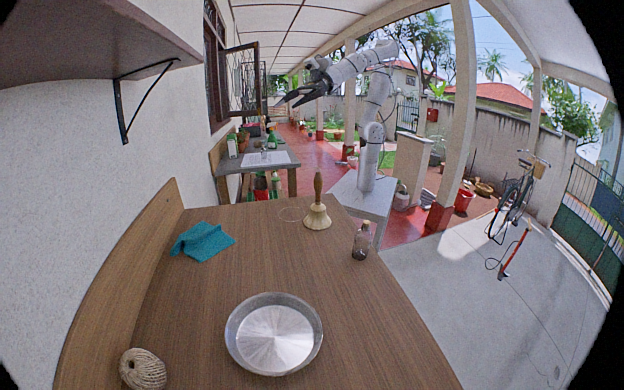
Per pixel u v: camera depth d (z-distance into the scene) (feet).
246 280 1.250
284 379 0.653
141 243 1.156
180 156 2.251
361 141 12.329
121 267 0.864
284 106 31.152
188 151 2.553
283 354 0.755
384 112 19.390
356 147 15.890
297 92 1.759
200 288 1.160
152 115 1.502
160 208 1.543
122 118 1.021
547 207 3.915
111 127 0.915
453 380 0.433
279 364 0.704
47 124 0.355
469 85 3.308
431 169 11.144
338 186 3.130
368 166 2.769
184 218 1.949
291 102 31.262
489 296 2.847
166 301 1.020
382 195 2.805
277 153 4.809
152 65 0.883
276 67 22.801
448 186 4.909
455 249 4.675
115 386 0.352
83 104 0.600
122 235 0.993
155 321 0.863
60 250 0.439
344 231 1.708
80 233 0.610
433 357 0.610
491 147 7.850
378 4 5.152
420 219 6.316
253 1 5.434
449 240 5.087
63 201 0.507
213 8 3.615
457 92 3.794
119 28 0.316
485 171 8.642
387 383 0.562
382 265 1.307
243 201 6.561
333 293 1.135
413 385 0.506
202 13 2.545
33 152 0.290
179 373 0.603
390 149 15.555
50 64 0.197
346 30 8.801
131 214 1.155
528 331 1.314
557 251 2.529
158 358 0.646
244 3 5.506
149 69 0.925
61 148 0.483
